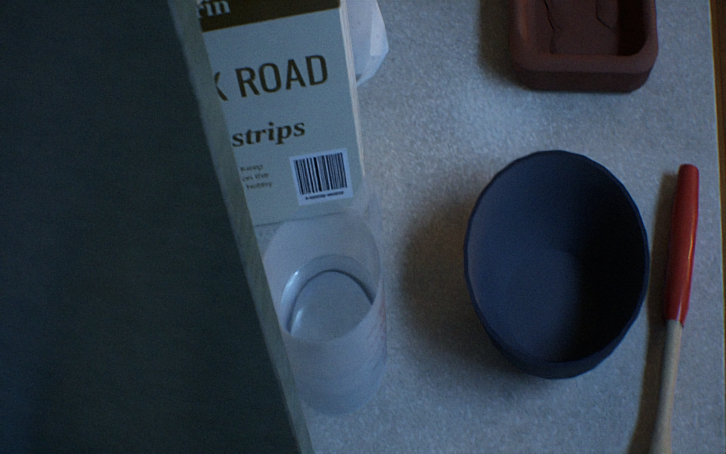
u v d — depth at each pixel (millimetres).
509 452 723
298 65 689
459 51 854
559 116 821
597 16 847
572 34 839
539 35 845
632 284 723
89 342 575
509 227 762
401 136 828
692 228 751
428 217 799
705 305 748
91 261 511
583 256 764
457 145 820
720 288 752
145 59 396
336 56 686
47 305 551
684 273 738
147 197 463
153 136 430
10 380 631
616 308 733
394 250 791
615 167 799
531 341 747
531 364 684
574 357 735
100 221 483
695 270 759
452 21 866
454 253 785
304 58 685
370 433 739
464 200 801
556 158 742
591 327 746
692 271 745
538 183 755
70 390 626
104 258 507
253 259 506
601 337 731
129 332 558
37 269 525
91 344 576
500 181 741
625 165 799
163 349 567
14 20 389
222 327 539
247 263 495
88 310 548
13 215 491
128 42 390
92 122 429
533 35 844
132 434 659
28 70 410
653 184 790
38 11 384
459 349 756
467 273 713
